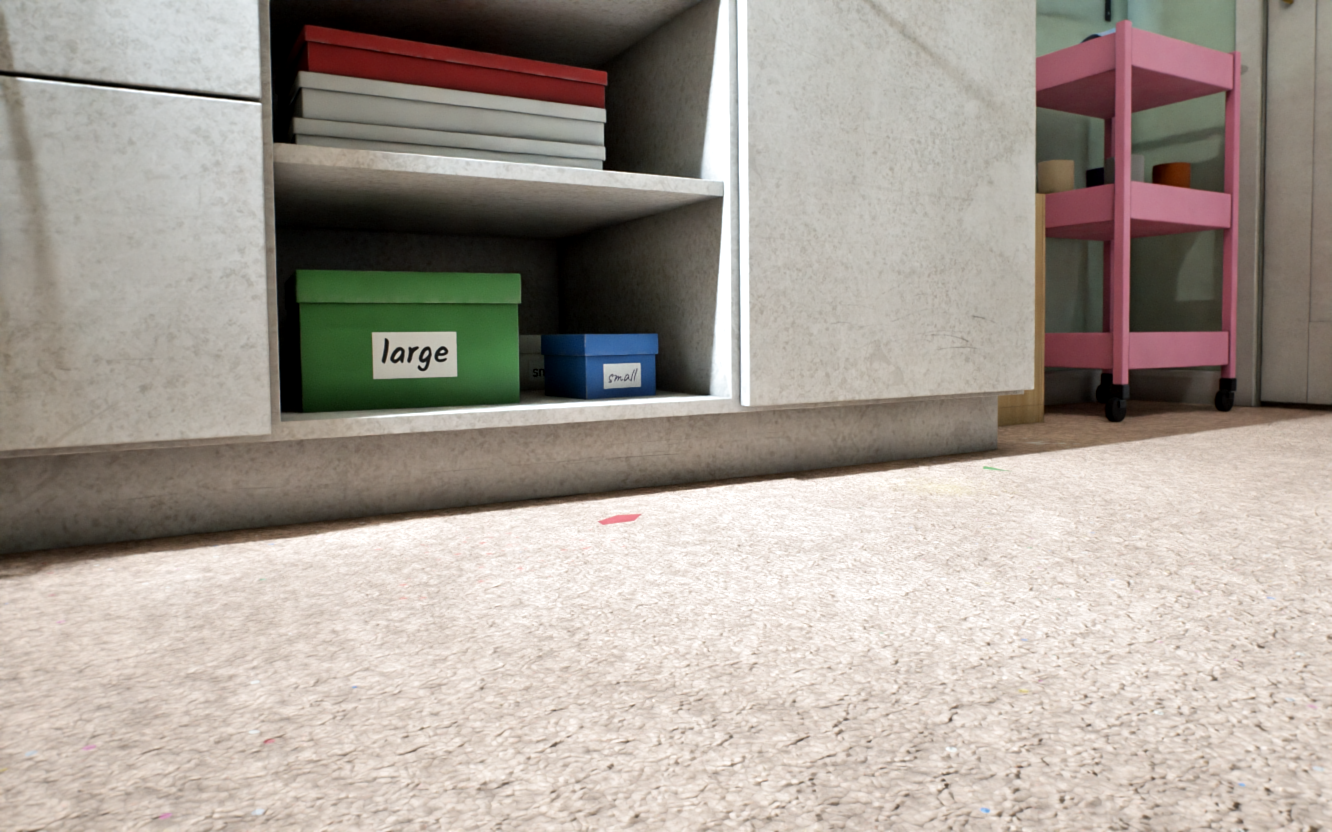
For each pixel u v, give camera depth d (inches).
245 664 19.63
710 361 43.58
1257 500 37.05
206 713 17.06
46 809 13.59
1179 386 87.13
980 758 14.95
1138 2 89.86
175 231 29.75
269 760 15.13
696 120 43.96
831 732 16.04
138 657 20.10
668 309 47.11
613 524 34.06
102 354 28.85
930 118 46.69
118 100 28.79
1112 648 20.04
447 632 21.73
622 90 51.01
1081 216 72.73
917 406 50.73
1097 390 87.08
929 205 46.87
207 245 30.25
